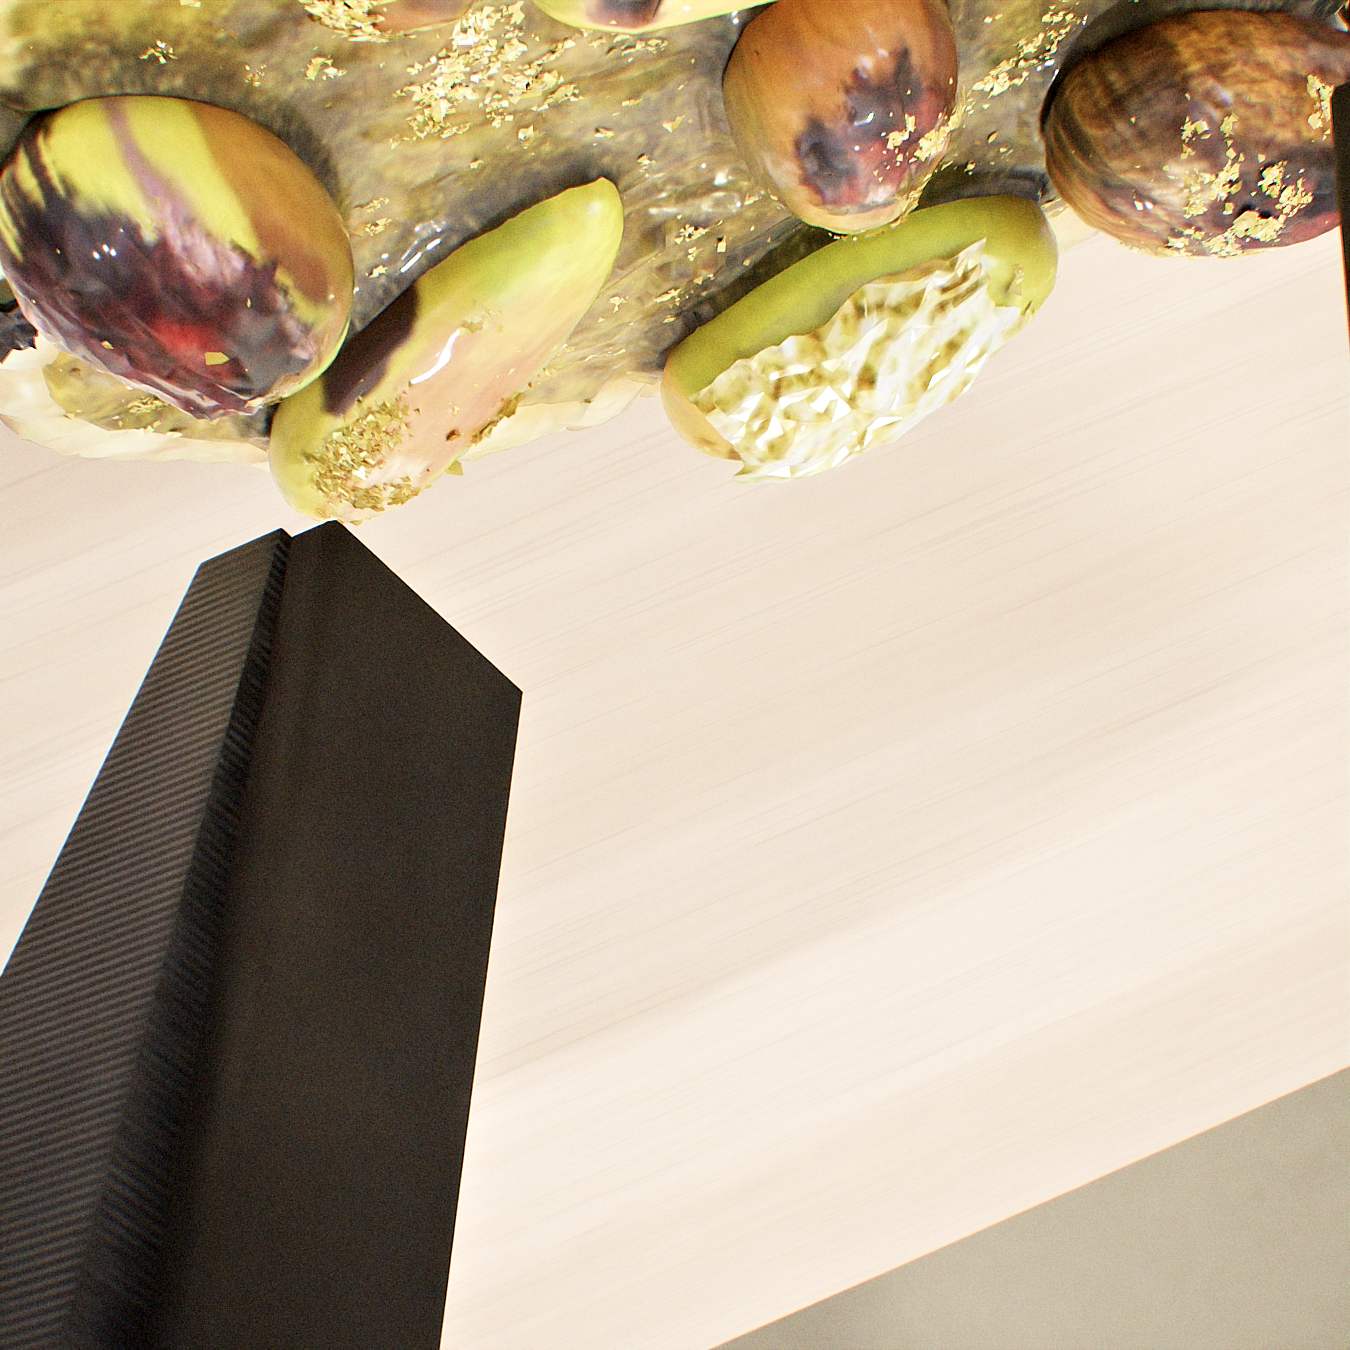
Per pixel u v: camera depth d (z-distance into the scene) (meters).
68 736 0.180
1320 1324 1.970
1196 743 0.276
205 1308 0.090
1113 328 0.189
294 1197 0.094
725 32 0.115
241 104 0.106
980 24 0.122
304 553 0.107
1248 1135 2.008
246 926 0.097
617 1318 0.405
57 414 0.124
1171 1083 0.416
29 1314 0.089
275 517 0.167
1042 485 0.207
